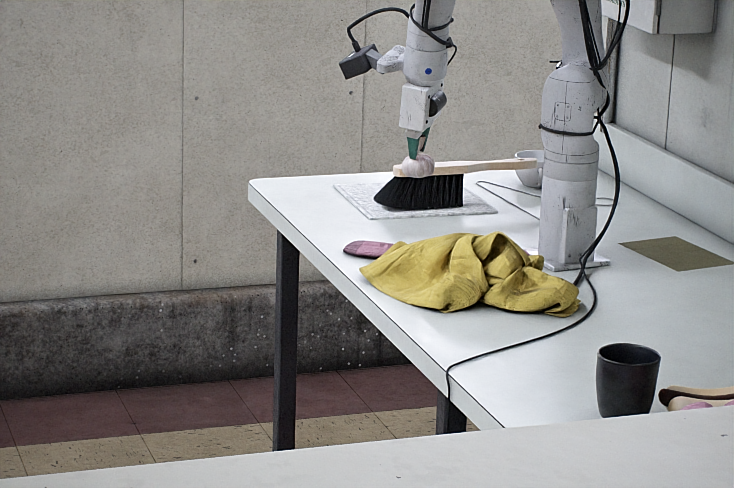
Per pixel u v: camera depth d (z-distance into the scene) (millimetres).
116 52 4649
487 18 4955
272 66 4790
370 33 4857
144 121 4723
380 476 225
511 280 2864
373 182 3595
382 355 5059
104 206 4753
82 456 4407
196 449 4472
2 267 4710
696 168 3381
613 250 3205
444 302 2844
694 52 3398
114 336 4787
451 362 2635
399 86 4927
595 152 3059
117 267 4811
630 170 3625
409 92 3090
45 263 4744
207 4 4687
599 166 3756
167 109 4734
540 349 2702
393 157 4980
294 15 4771
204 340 4876
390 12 4859
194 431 4580
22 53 4572
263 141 4841
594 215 3089
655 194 3531
